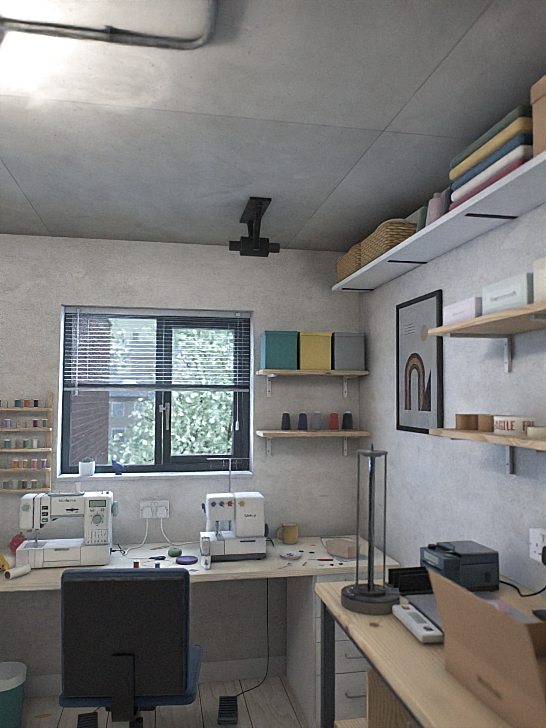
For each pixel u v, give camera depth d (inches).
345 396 131.21
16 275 120.00
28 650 116.88
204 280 127.15
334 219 109.19
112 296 123.36
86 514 104.79
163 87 62.96
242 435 131.58
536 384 70.10
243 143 76.73
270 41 54.75
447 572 67.91
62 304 121.48
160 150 79.03
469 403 85.20
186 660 80.31
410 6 49.77
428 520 97.56
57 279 121.46
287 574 102.70
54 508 104.38
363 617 61.11
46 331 120.54
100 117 69.78
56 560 102.92
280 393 129.04
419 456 101.28
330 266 132.65
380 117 69.46
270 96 64.74
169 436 129.01
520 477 72.93
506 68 59.05
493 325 65.87
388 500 114.63
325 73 60.10
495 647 41.52
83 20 51.82
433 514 95.82
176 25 52.46
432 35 53.73
